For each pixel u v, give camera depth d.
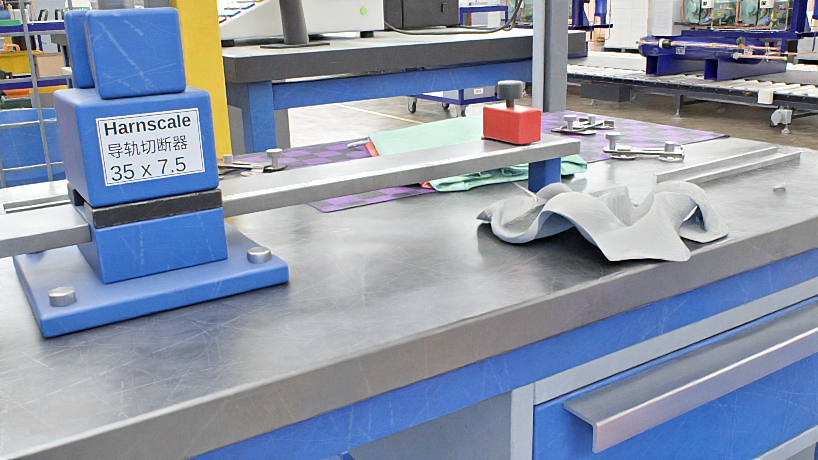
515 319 0.454
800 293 0.687
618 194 0.564
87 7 2.522
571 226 0.572
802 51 8.974
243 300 0.473
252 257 0.494
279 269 0.492
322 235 0.596
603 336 0.552
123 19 0.436
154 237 0.475
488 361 0.496
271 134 1.195
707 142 0.897
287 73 1.158
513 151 0.633
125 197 0.460
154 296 0.452
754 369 0.611
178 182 0.475
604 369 0.564
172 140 0.466
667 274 0.521
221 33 1.295
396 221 0.626
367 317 0.442
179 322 0.443
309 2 1.366
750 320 0.654
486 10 5.764
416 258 0.537
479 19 12.513
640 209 0.580
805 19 5.598
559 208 0.528
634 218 0.576
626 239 0.528
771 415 0.710
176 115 0.464
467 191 0.713
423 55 1.278
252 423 0.375
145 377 0.379
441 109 6.695
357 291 0.481
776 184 0.701
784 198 0.655
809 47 8.887
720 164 0.772
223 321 0.443
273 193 0.527
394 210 0.658
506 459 0.538
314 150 0.922
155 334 0.428
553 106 1.368
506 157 0.630
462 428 0.581
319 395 0.392
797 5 5.513
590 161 0.815
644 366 0.590
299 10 1.246
